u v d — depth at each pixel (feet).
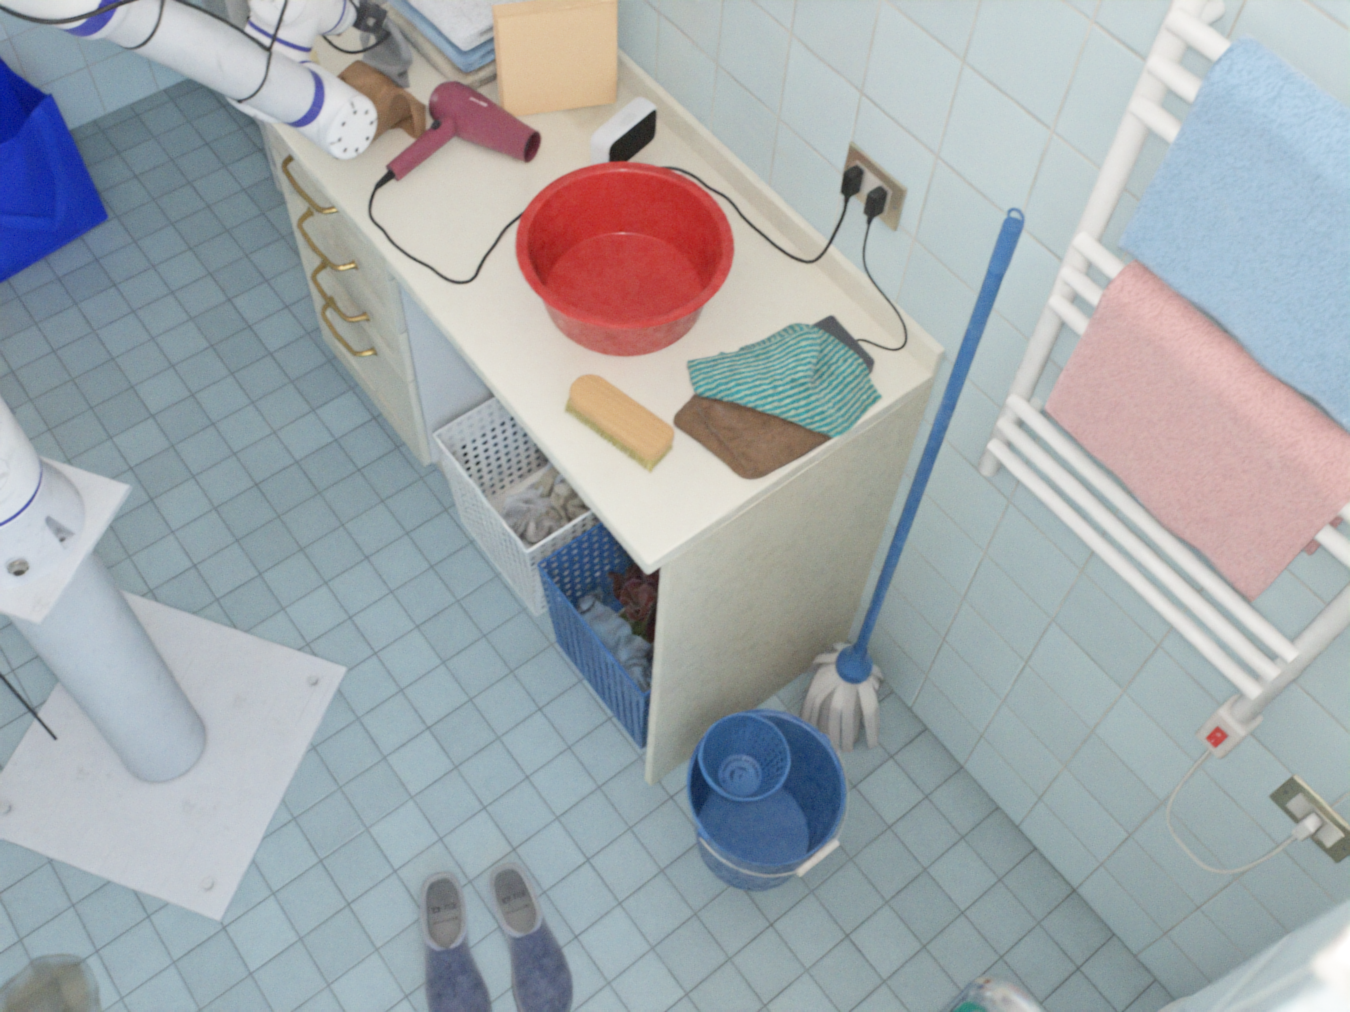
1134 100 4.335
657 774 8.214
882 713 8.627
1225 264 4.293
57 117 9.756
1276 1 4.072
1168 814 6.522
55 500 5.987
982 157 5.482
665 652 6.771
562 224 6.671
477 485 9.145
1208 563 5.605
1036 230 5.439
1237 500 4.781
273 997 7.562
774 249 6.868
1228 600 5.179
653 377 6.397
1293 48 4.105
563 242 6.738
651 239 6.856
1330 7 3.941
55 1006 7.492
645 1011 7.594
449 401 8.562
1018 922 7.939
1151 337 4.710
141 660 7.191
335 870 7.959
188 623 8.747
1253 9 4.148
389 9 7.601
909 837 8.193
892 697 8.689
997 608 7.155
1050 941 7.886
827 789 7.775
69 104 11.023
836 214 6.532
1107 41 4.668
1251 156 4.006
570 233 6.745
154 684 7.411
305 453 9.542
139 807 8.079
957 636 7.664
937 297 6.206
